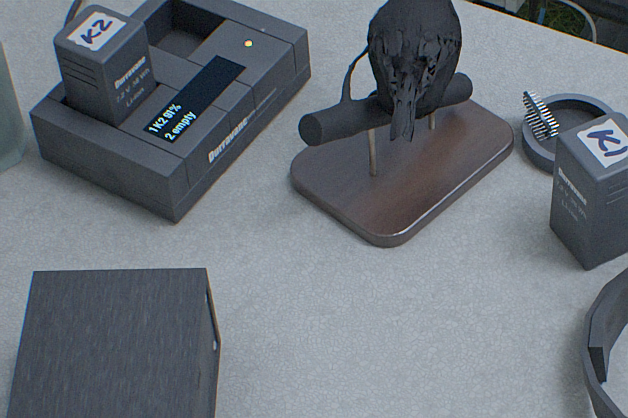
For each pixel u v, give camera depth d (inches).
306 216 31.59
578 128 29.39
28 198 31.77
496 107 33.79
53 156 31.97
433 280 30.57
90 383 25.79
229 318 29.83
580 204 29.60
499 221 31.62
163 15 33.70
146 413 25.44
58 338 26.39
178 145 30.57
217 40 32.65
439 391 28.85
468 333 29.75
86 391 25.68
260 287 30.35
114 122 30.90
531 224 31.59
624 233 30.47
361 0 36.07
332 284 30.45
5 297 30.02
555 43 35.22
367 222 30.99
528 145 32.47
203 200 31.82
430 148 32.38
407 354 29.39
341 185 31.63
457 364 29.26
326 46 34.98
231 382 28.85
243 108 31.76
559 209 30.62
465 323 29.90
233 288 30.32
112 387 25.76
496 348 29.53
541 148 32.34
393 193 31.52
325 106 33.70
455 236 31.33
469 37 35.28
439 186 31.68
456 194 31.75
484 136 32.64
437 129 32.75
